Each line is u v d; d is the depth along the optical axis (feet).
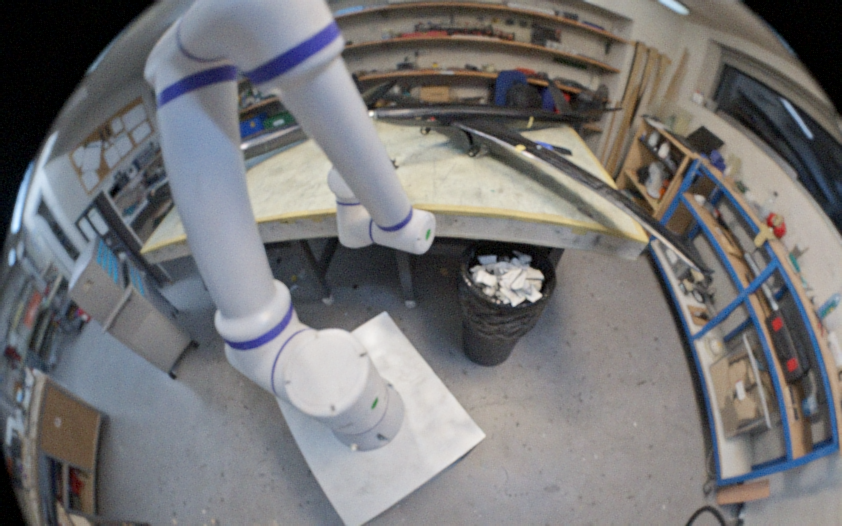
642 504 3.713
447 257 6.025
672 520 3.495
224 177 0.775
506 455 4.201
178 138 0.497
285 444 4.147
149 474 3.440
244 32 0.249
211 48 0.253
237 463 3.904
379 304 5.430
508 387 4.714
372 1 3.524
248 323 1.298
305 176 3.077
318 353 1.472
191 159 0.600
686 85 3.417
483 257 3.556
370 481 2.011
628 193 7.022
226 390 4.512
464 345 4.762
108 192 3.042
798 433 1.809
